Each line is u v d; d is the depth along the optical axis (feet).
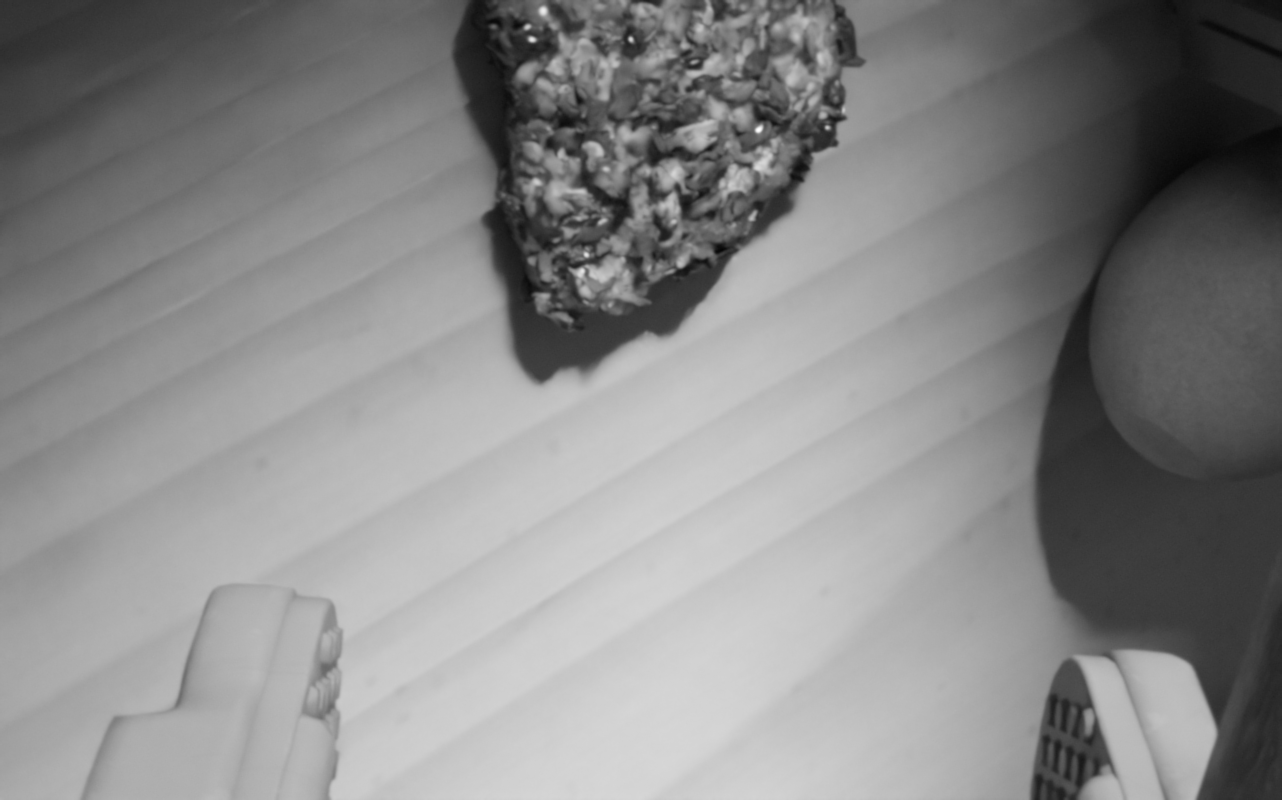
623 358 1.393
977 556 1.640
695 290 1.401
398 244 1.275
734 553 1.512
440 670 1.421
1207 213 1.466
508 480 1.386
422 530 1.368
